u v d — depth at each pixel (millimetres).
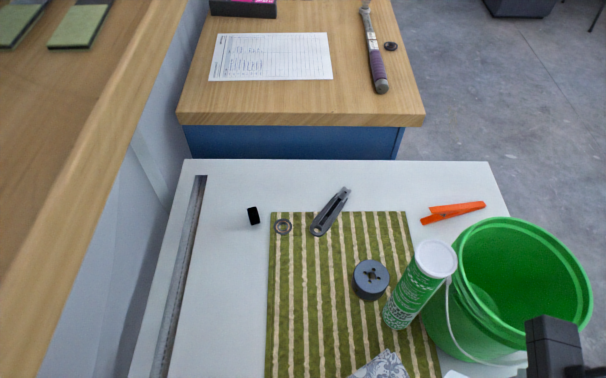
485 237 554
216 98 814
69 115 190
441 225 750
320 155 912
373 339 607
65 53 224
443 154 1936
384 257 699
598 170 1881
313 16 1042
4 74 211
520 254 557
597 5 2992
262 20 1025
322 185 810
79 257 157
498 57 2504
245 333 615
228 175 824
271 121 808
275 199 785
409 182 818
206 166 840
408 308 522
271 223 743
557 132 2052
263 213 763
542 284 539
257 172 831
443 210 726
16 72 212
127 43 232
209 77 860
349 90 836
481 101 2210
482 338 485
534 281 553
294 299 647
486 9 2924
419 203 783
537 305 547
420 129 2051
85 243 161
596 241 1623
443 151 1950
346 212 761
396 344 602
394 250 709
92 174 166
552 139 2017
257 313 636
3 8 247
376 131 845
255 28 998
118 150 190
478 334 484
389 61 909
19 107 193
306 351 594
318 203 780
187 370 579
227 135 856
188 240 721
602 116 2141
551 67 2441
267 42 954
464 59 2483
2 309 116
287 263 690
